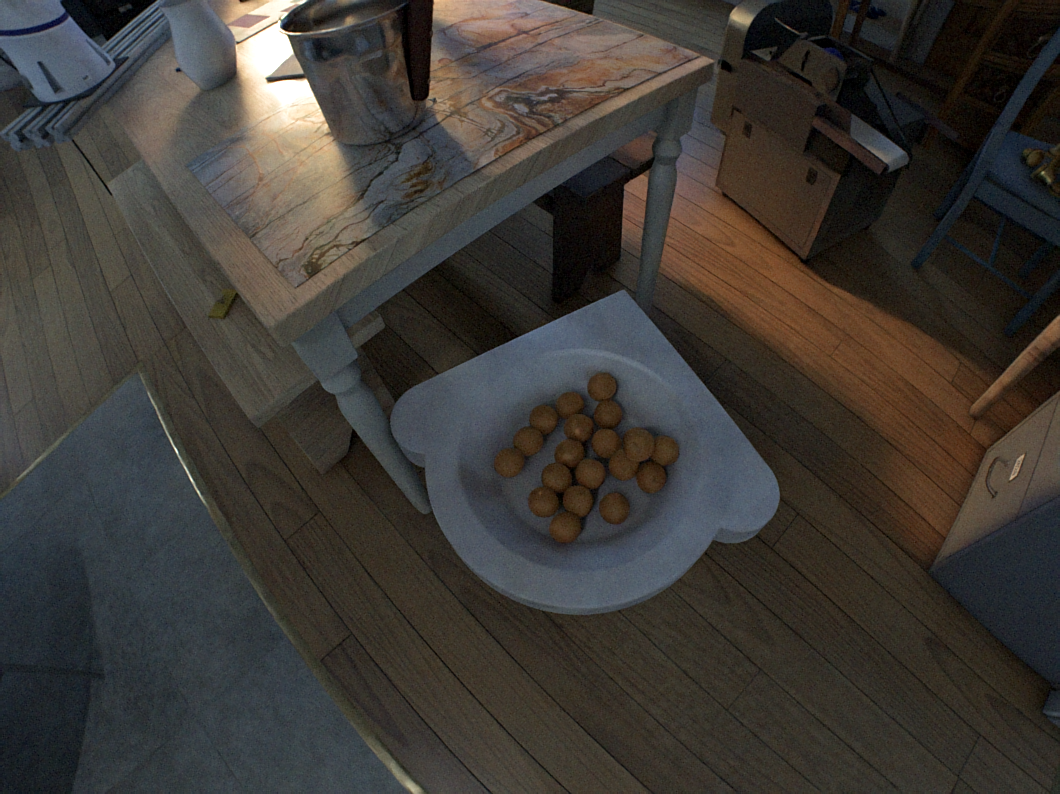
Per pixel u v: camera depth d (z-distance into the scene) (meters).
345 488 1.302
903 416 1.315
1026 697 0.928
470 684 1.073
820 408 1.342
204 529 1.261
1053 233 1.129
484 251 1.663
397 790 0.964
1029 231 1.438
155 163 0.791
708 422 0.884
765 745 0.968
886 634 1.052
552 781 0.968
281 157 0.737
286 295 0.593
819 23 1.312
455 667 1.091
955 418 1.301
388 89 0.651
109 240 1.903
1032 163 1.182
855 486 1.232
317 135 0.758
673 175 1.044
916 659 1.012
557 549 0.836
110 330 1.633
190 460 1.358
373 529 1.249
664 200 1.092
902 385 1.362
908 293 1.523
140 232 1.182
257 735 1.016
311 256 0.620
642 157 1.166
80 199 2.123
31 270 1.885
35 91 0.914
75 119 0.917
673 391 0.917
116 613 1.149
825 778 0.914
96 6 2.751
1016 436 1.074
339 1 0.644
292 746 1.007
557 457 0.900
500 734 1.020
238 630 1.136
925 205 1.742
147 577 1.199
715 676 1.051
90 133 2.505
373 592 1.176
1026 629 0.908
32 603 1.155
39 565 1.211
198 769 0.967
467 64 0.840
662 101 0.807
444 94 0.789
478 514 0.835
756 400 1.363
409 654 1.107
